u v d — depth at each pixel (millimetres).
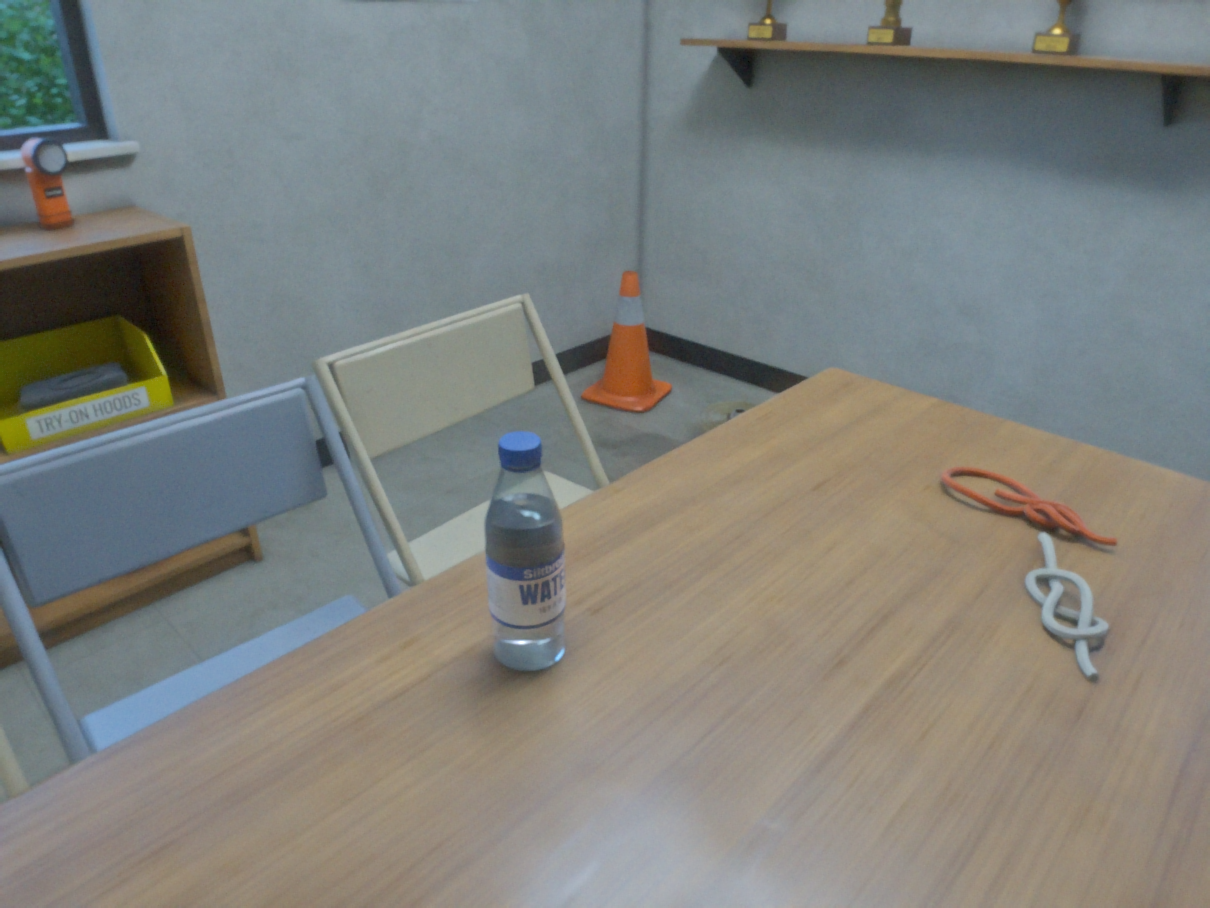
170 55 1867
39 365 1854
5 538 931
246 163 2082
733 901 529
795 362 3000
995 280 2413
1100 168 2122
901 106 2425
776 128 2731
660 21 2892
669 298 3307
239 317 2206
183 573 1995
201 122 1968
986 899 528
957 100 2311
